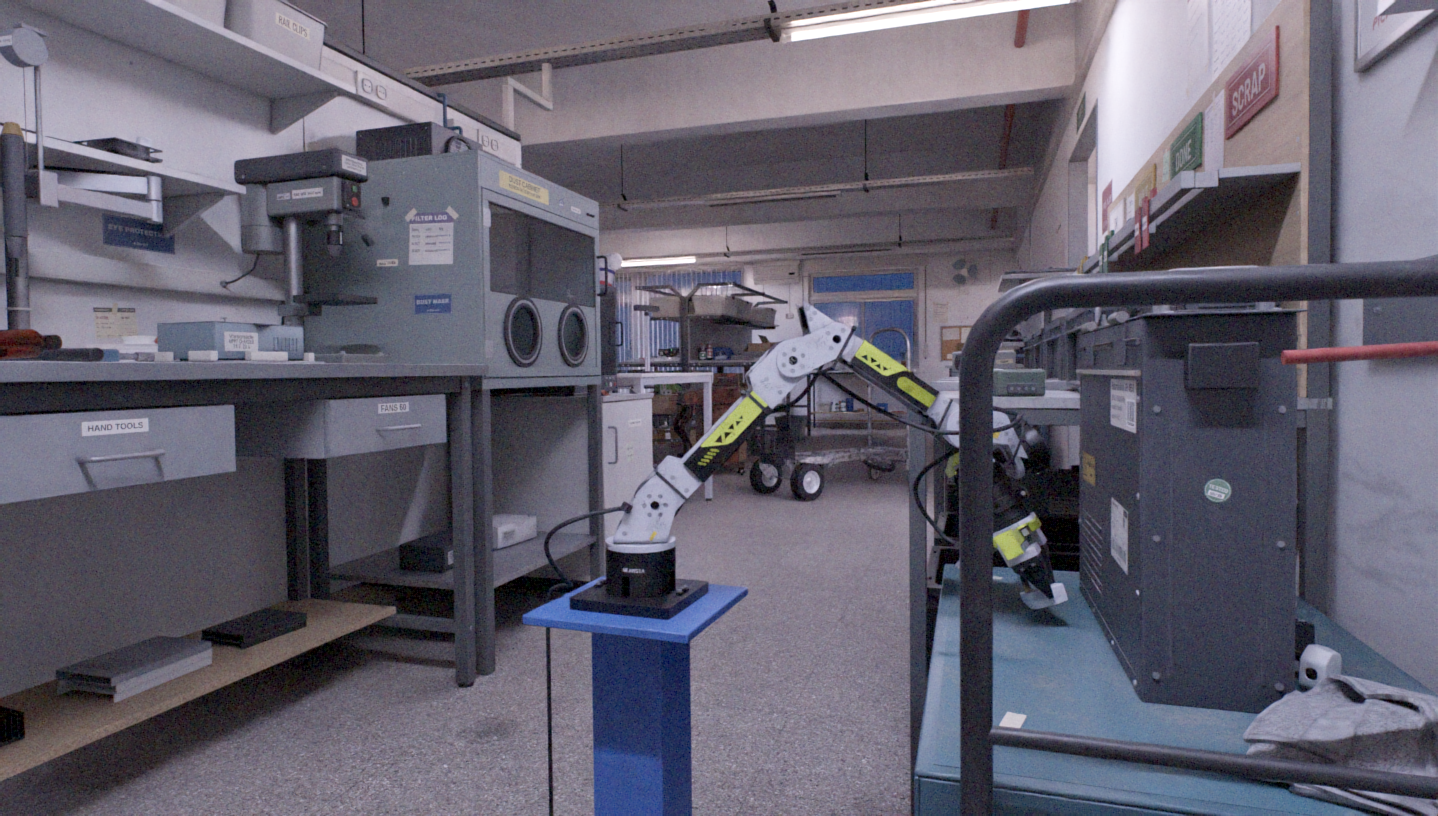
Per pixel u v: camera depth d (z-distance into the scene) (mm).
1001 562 1918
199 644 1921
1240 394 808
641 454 3558
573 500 3236
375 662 2519
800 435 10186
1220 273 577
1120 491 947
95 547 1987
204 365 1465
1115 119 3469
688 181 9268
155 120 2121
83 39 1949
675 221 9332
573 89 5826
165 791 1749
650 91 5645
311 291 2551
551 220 2751
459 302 2385
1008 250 11587
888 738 1959
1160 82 2637
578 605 1077
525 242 3196
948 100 5076
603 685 1091
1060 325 1980
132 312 2062
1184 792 665
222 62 2168
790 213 8915
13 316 1723
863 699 2192
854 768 1814
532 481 3291
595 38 5552
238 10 2130
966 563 649
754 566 3695
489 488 2403
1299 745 680
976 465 637
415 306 2432
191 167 2218
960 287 11748
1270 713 735
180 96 2188
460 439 2282
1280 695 807
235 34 2031
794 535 4378
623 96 5708
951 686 892
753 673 2389
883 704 2158
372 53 5762
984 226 11376
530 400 3277
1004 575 1366
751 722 2057
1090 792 668
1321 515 1340
